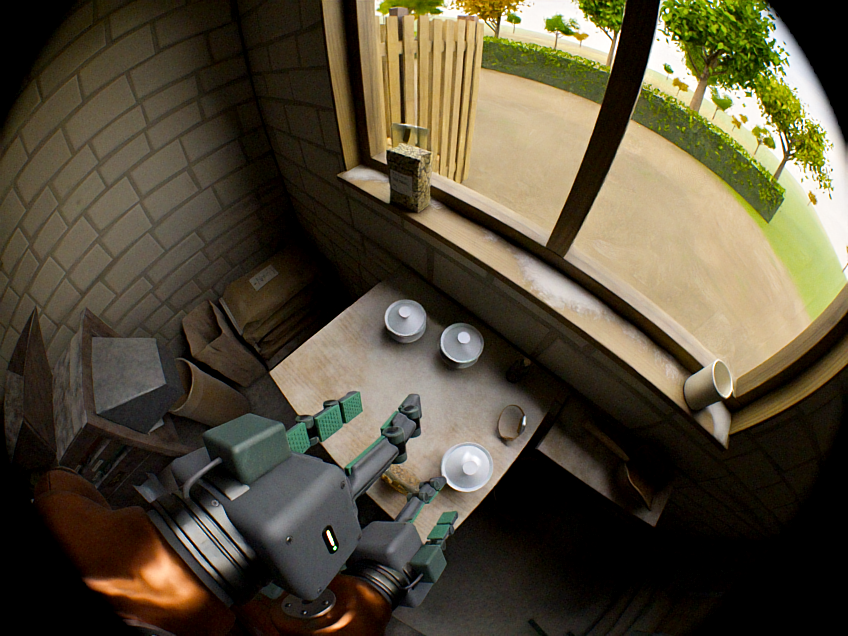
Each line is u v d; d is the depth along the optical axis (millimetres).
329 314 1584
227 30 536
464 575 784
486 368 609
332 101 544
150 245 801
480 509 1016
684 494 391
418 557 172
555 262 482
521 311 557
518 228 510
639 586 433
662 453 418
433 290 748
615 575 600
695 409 283
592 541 801
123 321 788
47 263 326
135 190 633
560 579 686
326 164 774
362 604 100
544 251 487
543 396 560
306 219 1307
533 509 845
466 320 690
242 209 1125
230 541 54
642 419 432
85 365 402
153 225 777
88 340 475
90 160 387
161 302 963
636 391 416
